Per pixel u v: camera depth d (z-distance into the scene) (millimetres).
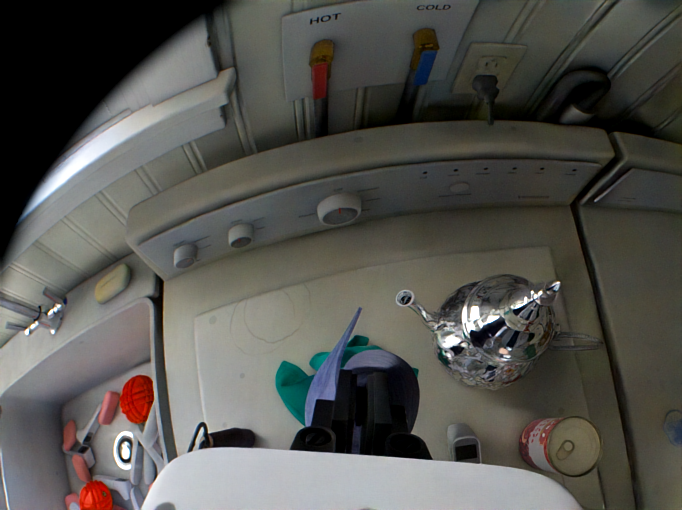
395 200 519
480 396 616
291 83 282
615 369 723
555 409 652
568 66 379
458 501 88
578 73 372
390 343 572
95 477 660
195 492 67
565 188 585
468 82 392
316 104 325
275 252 526
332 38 228
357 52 270
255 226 446
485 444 623
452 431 578
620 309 704
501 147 455
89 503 596
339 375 146
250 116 314
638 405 724
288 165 372
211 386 494
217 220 383
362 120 429
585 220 676
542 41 318
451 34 279
